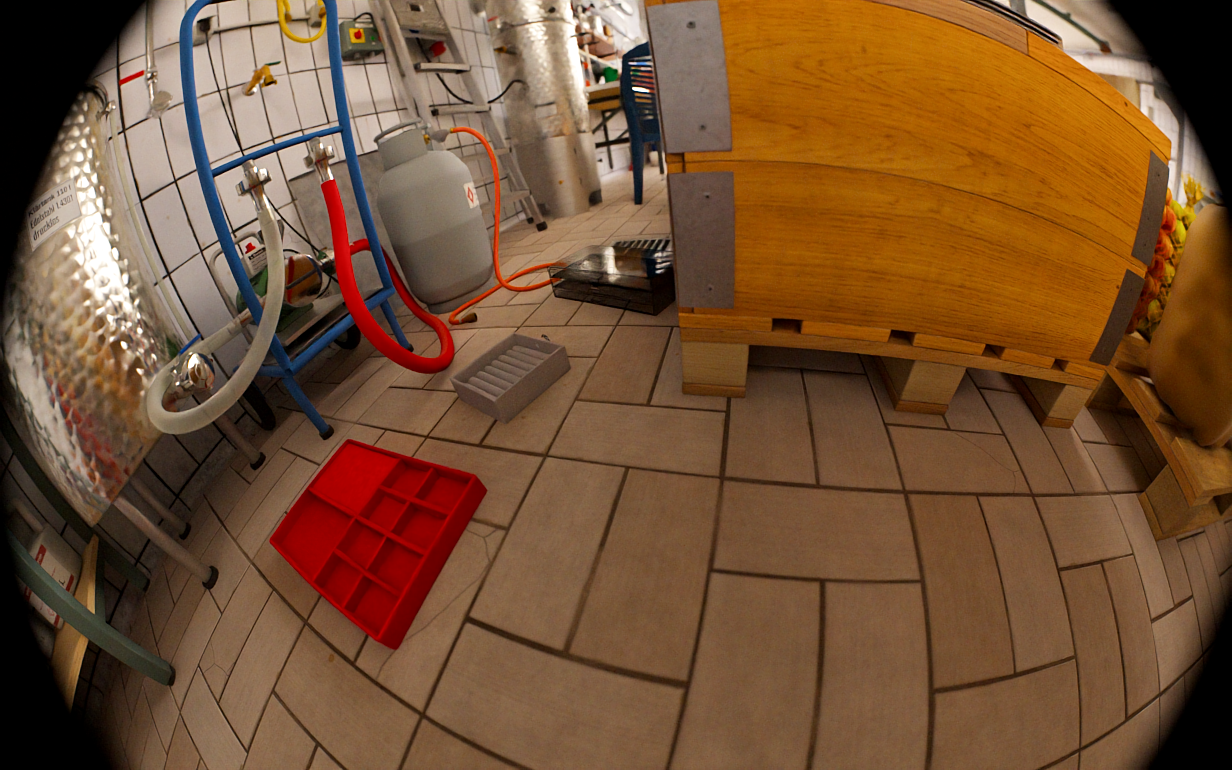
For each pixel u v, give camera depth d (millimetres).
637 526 405
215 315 579
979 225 255
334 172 848
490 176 1335
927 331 370
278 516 468
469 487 437
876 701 212
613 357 674
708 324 469
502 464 507
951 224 272
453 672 289
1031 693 137
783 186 321
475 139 1515
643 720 247
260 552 407
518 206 2025
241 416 704
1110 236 144
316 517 447
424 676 284
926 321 362
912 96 199
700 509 410
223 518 471
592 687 275
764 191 331
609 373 637
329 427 626
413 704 258
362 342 990
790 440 466
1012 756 100
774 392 542
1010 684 159
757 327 451
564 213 1834
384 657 297
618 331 746
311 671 269
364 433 615
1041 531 260
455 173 783
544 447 522
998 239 253
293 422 704
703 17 211
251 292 374
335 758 192
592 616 331
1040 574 224
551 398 606
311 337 560
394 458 504
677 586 344
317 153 389
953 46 135
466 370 630
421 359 611
